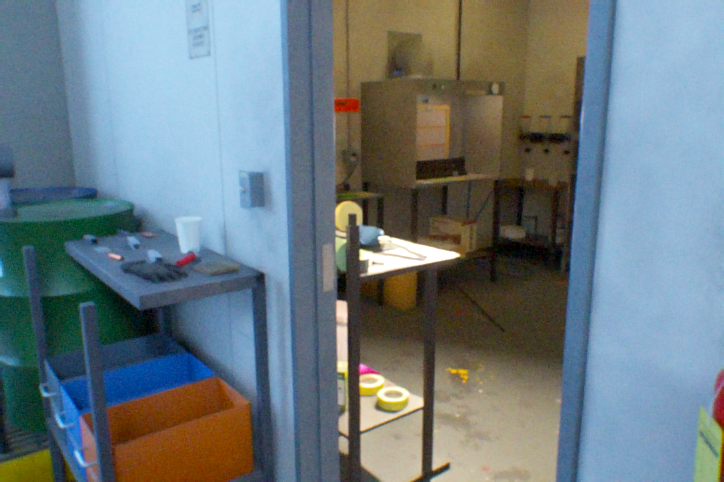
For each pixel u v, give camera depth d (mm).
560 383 3205
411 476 2343
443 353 3611
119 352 2340
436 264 2192
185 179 2228
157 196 2502
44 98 3474
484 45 5482
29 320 2272
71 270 2268
